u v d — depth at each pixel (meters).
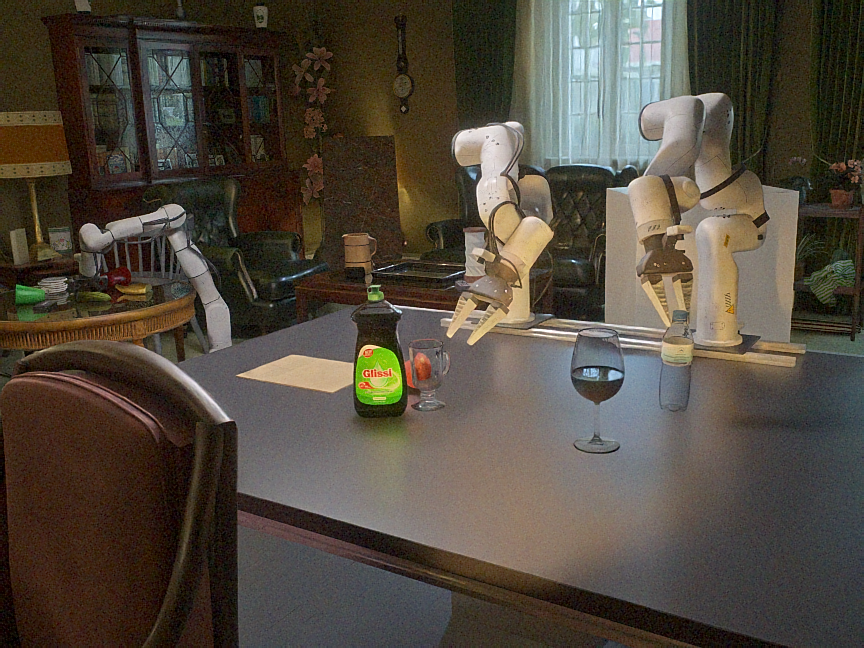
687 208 1.801
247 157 6.691
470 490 1.410
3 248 5.161
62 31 5.478
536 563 1.174
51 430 1.296
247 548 2.303
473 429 1.684
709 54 5.661
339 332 2.496
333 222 7.110
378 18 7.201
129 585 1.208
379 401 1.759
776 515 1.287
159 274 5.034
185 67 6.180
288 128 7.465
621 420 1.705
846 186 4.919
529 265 1.867
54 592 1.338
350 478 1.474
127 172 5.968
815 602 1.058
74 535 1.285
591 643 1.774
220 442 1.172
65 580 1.313
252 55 7.022
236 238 5.909
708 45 5.644
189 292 3.500
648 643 1.083
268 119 6.976
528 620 1.849
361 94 7.461
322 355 2.256
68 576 1.307
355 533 1.307
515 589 1.165
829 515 1.281
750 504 1.325
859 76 5.204
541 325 2.494
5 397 1.404
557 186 5.914
